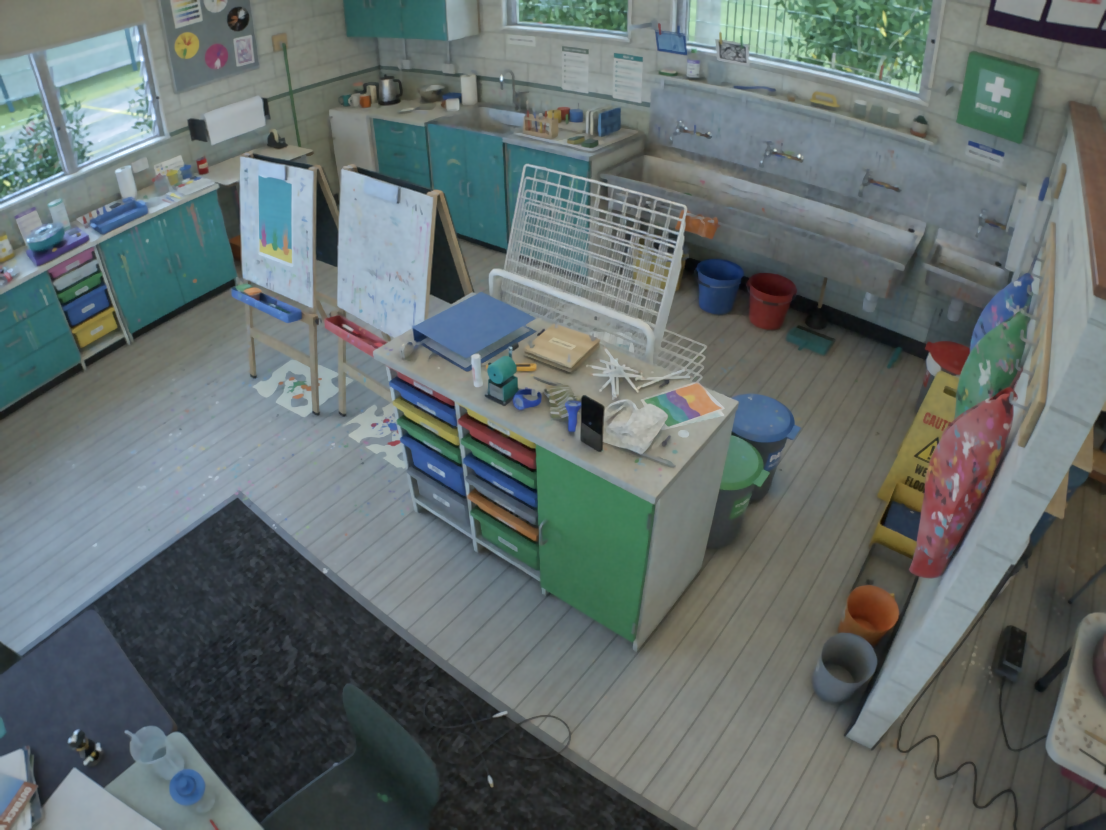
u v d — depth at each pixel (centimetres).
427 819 142.8
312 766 192.7
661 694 214.8
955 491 152.6
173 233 381.8
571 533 211.1
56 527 267.0
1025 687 201.4
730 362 361.5
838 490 286.0
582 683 219.0
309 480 294.7
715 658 224.8
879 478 290.8
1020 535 125.5
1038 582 237.7
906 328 363.3
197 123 406.1
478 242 475.0
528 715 209.8
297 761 193.6
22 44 296.3
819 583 247.7
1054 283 155.9
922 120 289.9
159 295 390.4
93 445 312.2
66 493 284.4
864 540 263.2
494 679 220.4
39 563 249.8
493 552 263.8
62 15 305.9
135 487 289.2
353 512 280.0
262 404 337.4
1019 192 273.1
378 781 153.1
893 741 193.4
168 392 346.8
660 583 215.1
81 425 324.9
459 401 208.6
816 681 209.2
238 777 187.0
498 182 425.2
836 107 318.4
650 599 213.2
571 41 402.3
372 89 488.7
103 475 294.9
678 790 187.7
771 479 279.1
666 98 385.2
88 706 139.1
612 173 388.4
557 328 230.5
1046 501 117.9
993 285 307.1
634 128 410.6
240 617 236.8
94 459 303.8
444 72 476.1
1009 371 175.3
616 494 187.0
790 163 358.8
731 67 349.0
